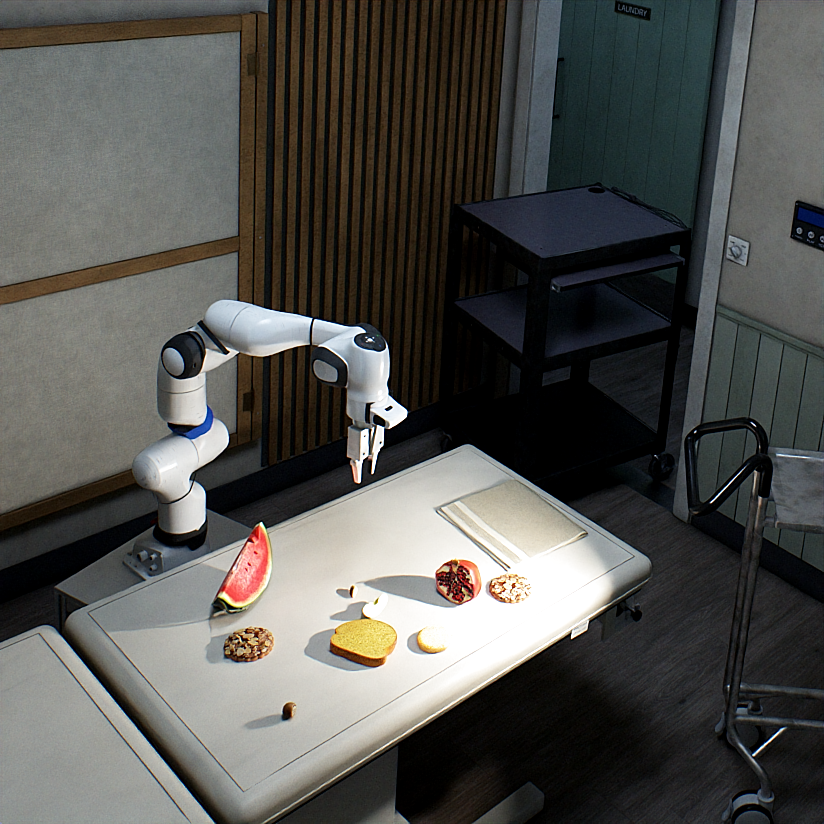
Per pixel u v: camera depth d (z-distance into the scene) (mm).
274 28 3674
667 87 5677
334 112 3913
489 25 4336
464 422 4382
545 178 4661
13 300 3227
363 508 2926
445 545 2814
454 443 4437
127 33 3277
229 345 2613
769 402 3890
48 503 3461
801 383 3789
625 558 2840
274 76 3717
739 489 4032
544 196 4388
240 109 3610
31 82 3123
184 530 2837
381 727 2264
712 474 4108
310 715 2259
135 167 3406
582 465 4166
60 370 3392
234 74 3570
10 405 3307
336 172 3997
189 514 2832
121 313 3491
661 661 3517
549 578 2732
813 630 3722
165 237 3536
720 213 3919
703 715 3320
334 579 2654
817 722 2968
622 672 3455
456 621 2557
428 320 4488
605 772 3089
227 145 3614
